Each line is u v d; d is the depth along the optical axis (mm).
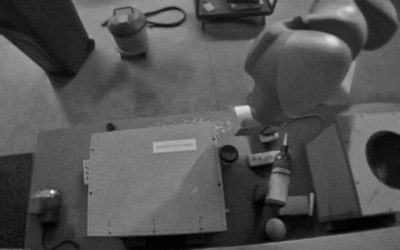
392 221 638
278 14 2072
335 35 359
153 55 2083
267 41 325
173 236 766
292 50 297
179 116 893
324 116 817
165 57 2057
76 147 913
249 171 796
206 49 2030
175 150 576
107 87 2038
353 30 347
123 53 2022
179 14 2218
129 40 1868
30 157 1002
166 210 536
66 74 2066
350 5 372
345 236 453
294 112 366
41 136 955
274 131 522
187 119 885
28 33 1449
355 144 557
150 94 1953
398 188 631
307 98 317
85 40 2022
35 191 882
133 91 1986
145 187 559
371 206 506
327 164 650
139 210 544
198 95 1891
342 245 449
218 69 1946
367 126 566
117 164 586
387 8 413
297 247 463
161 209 539
